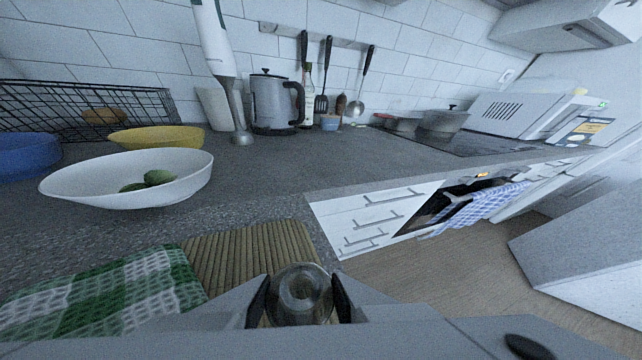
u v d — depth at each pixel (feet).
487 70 3.034
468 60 2.742
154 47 1.521
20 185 0.728
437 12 2.085
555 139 2.344
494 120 2.753
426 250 3.450
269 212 0.688
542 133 2.526
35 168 0.753
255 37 1.697
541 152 2.000
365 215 1.676
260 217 0.658
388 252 3.338
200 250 0.499
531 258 3.114
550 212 4.790
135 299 0.314
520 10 2.210
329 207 1.318
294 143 1.592
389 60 2.313
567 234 2.785
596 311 2.537
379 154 1.480
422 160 1.418
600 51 2.582
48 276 0.416
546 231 3.117
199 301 0.337
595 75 2.654
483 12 2.276
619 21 1.921
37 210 0.607
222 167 1.026
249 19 1.596
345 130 2.330
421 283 2.823
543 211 4.910
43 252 0.469
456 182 1.866
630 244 2.107
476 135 2.685
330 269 0.486
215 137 1.580
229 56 1.030
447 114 2.585
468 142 2.160
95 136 1.362
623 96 2.485
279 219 0.656
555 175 3.203
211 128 1.879
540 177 3.200
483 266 3.208
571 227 2.784
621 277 2.142
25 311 0.277
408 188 1.532
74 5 1.245
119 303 0.306
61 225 0.556
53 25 1.276
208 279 0.427
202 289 0.373
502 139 2.535
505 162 1.538
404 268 3.049
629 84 2.431
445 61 2.618
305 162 1.193
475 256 3.405
